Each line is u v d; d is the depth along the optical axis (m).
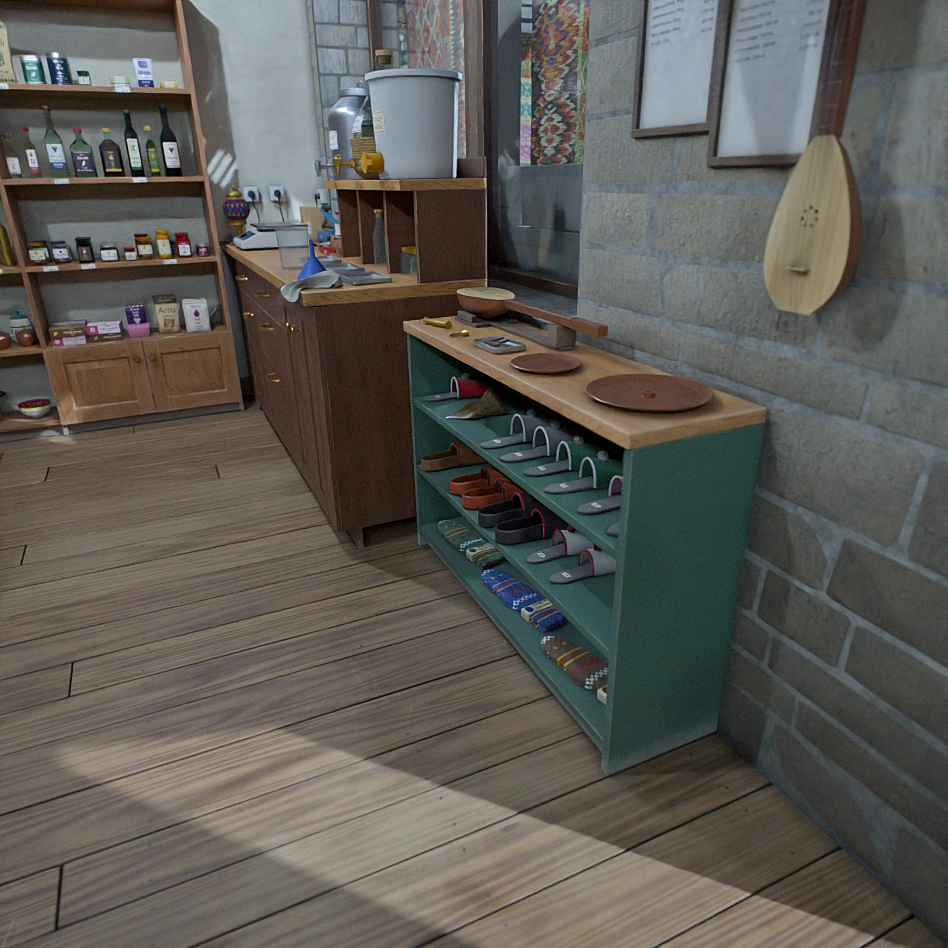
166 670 1.832
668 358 1.515
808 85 1.094
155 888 1.265
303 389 2.456
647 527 1.268
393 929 1.189
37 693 1.757
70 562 2.364
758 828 1.360
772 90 1.155
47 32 3.209
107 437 3.529
